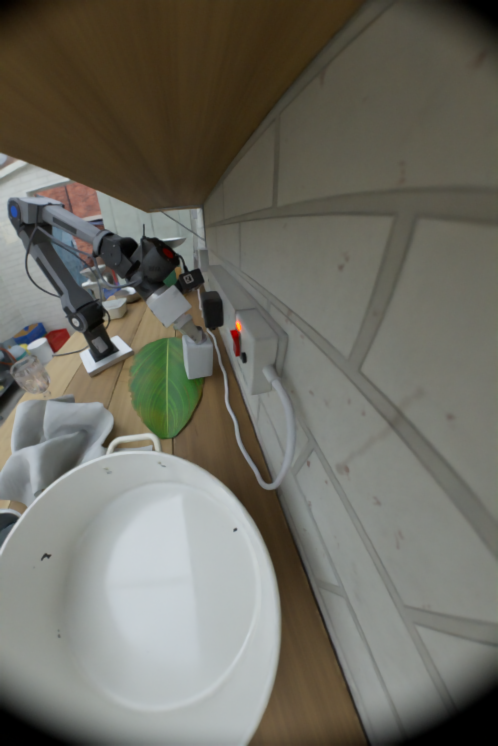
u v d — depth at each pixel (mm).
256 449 293
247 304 201
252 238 189
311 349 121
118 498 218
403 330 56
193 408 360
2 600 63
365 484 80
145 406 352
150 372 438
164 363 478
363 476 81
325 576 117
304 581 146
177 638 102
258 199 152
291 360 152
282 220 122
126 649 88
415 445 54
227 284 268
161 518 203
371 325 71
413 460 54
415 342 52
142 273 308
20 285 1840
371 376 74
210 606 128
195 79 59
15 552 94
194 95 72
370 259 64
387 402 67
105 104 65
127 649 88
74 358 510
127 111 77
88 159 127
